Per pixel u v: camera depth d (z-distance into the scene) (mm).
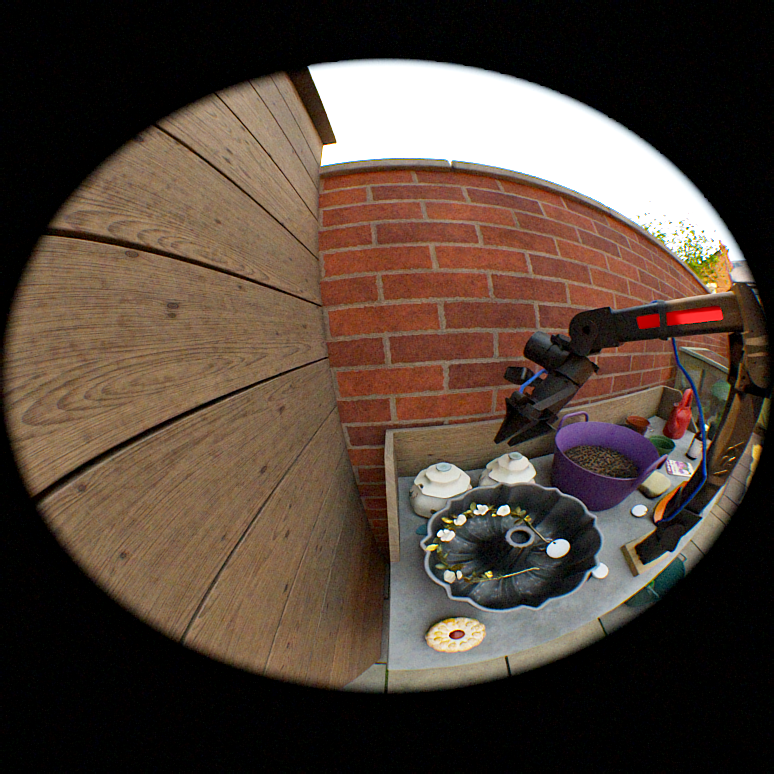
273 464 179
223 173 65
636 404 404
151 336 69
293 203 212
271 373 205
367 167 276
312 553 180
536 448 440
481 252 355
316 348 349
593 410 410
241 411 150
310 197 269
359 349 418
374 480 508
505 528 249
